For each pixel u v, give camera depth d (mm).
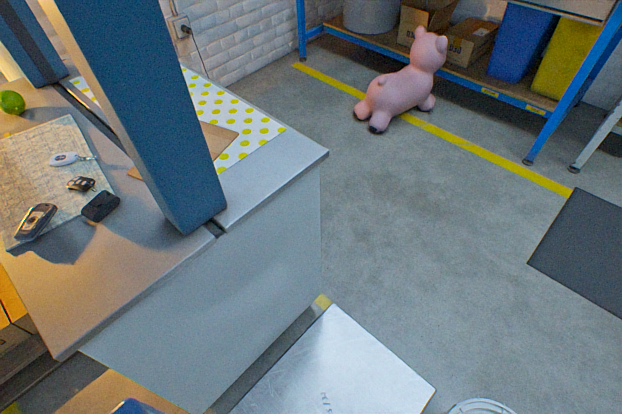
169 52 415
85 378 1234
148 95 424
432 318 1332
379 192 1742
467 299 1375
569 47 1653
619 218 1593
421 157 1891
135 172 714
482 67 2066
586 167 1807
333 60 2566
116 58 376
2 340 1114
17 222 641
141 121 435
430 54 1862
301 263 988
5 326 1097
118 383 1220
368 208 1679
